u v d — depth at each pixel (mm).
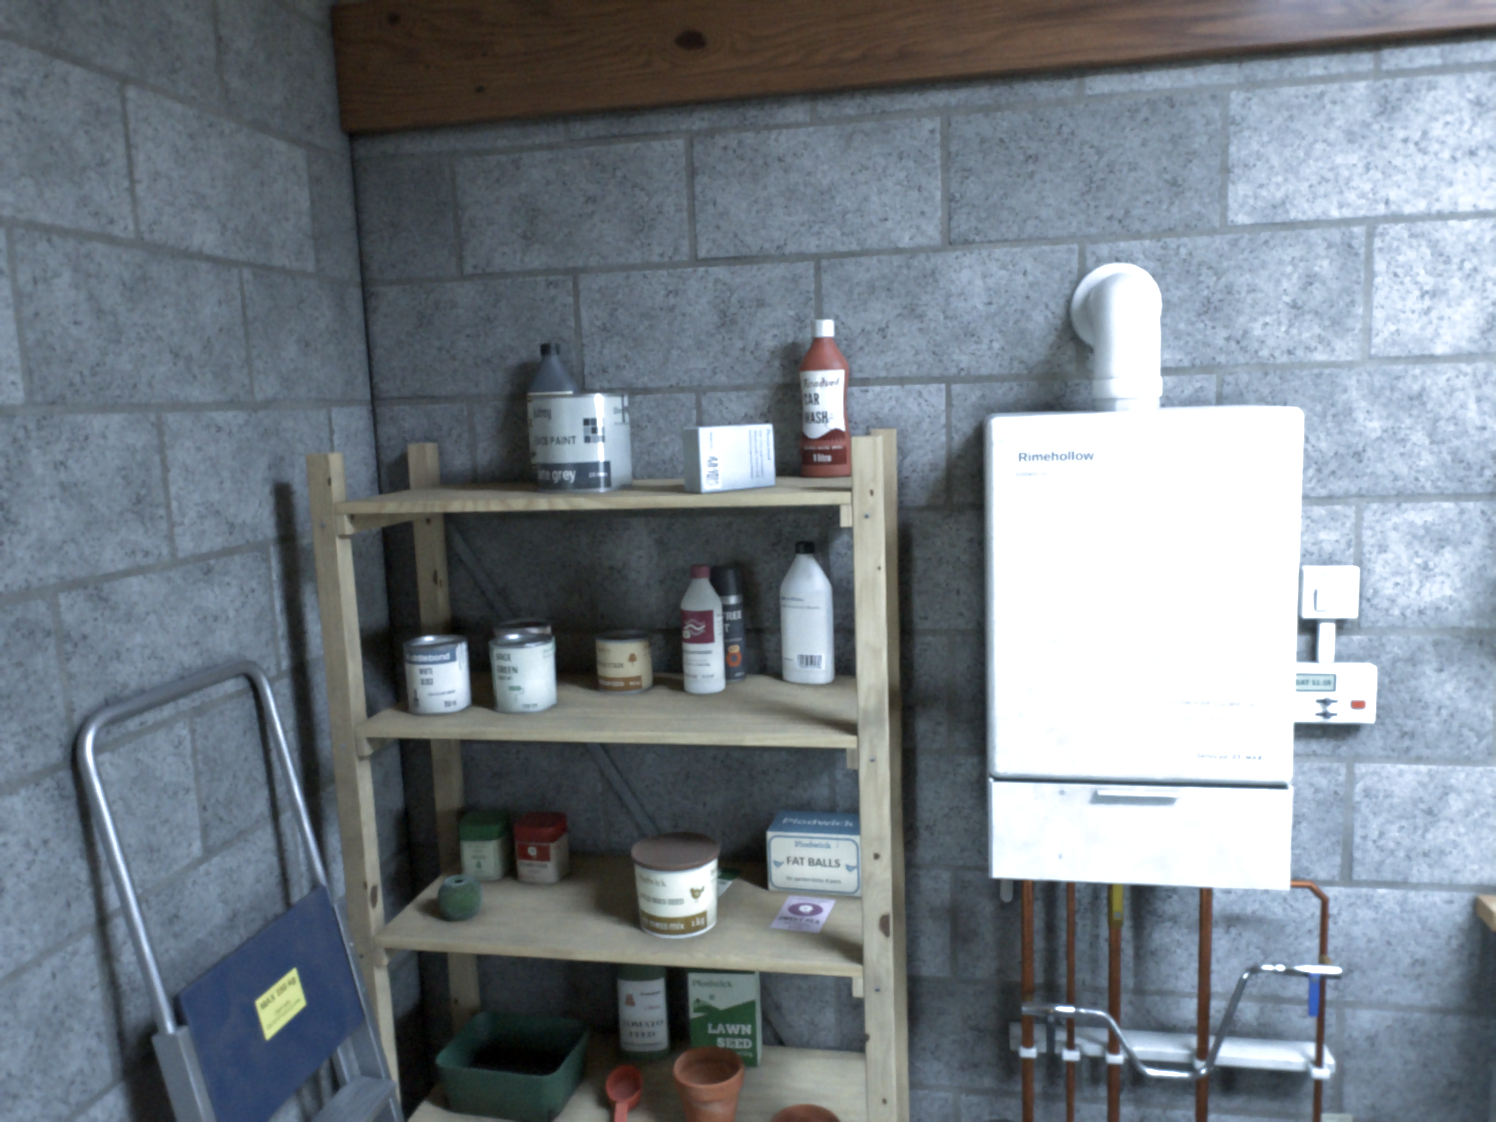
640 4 1960
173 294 1653
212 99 1744
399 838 2292
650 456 2111
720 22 1938
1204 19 1796
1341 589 1885
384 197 2137
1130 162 1880
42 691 1413
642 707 1920
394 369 2183
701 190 2021
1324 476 1893
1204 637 1659
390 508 1802
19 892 1376
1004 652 1718
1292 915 2009
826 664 2018
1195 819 1700
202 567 1711
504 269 2112
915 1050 2182
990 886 2106
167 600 1635
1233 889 2022
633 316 2079
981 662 2049
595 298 2088
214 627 1736
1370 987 2001
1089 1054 2051
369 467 2189
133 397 1571
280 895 1896
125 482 1556
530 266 2102
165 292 1636
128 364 1562
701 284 2047
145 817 1587
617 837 2237
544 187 2076
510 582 2201
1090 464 1654
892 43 1890
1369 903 1981
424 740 2290
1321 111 1816
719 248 2030
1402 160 1803
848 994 2191
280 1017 1671
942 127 1930
